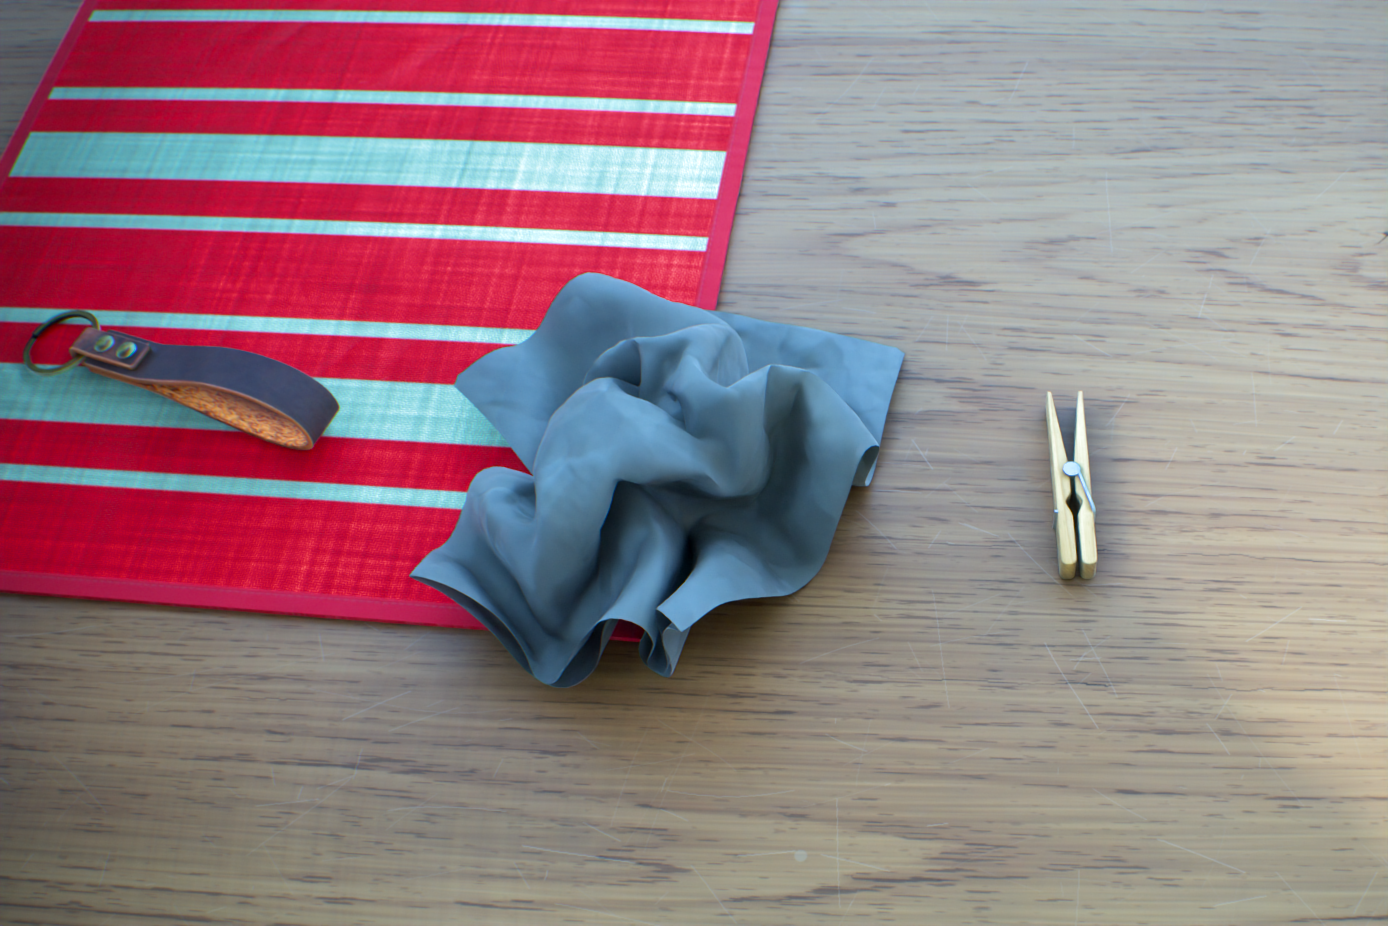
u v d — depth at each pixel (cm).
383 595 59.9
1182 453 63.5
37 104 72.3
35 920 54.0
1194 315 66.8
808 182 70.0
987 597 60.4
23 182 69.9
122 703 58.0
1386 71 73.8
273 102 72.1
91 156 70.6
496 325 65.9
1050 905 54.8
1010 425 64.1
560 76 72.8
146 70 73.3
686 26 74.3
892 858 55.6
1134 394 64.8
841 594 60.4
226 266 67.4
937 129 71.6
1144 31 74.8
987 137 71.4
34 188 69.8
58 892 54.5
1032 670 59.0
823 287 67.3
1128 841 56.0
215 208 69.0
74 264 67.6
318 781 56.7
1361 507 62.4
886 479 62.8
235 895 54.6
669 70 72.9
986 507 62.3
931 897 54.9
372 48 73.7
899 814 56.4
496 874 55.1
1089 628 59.8
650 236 68.2
